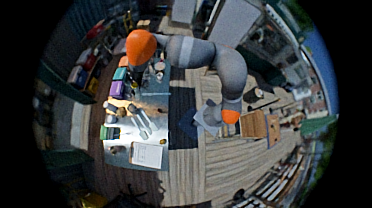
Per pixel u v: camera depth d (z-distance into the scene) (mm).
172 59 291
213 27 1344
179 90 1899
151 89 893
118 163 617
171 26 2620
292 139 2439
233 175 1554
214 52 300
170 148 1539
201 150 1626
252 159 1745
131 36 215
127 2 944
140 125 774
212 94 2027
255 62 2285
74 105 1240
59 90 501
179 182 1362
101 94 1528
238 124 1940
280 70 1946
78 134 1112
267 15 679
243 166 1655
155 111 838
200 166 1527
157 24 2612
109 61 1790
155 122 810
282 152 2041
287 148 2173
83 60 890
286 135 2338
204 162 1563
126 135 719
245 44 1637
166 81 950
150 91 885
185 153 1559
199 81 2062
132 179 1201
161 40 327
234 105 491
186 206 1180
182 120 1718
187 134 1658
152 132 778
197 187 1375
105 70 1699
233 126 1899
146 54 289
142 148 714
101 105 1469
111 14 1088
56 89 415
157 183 1281
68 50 491
